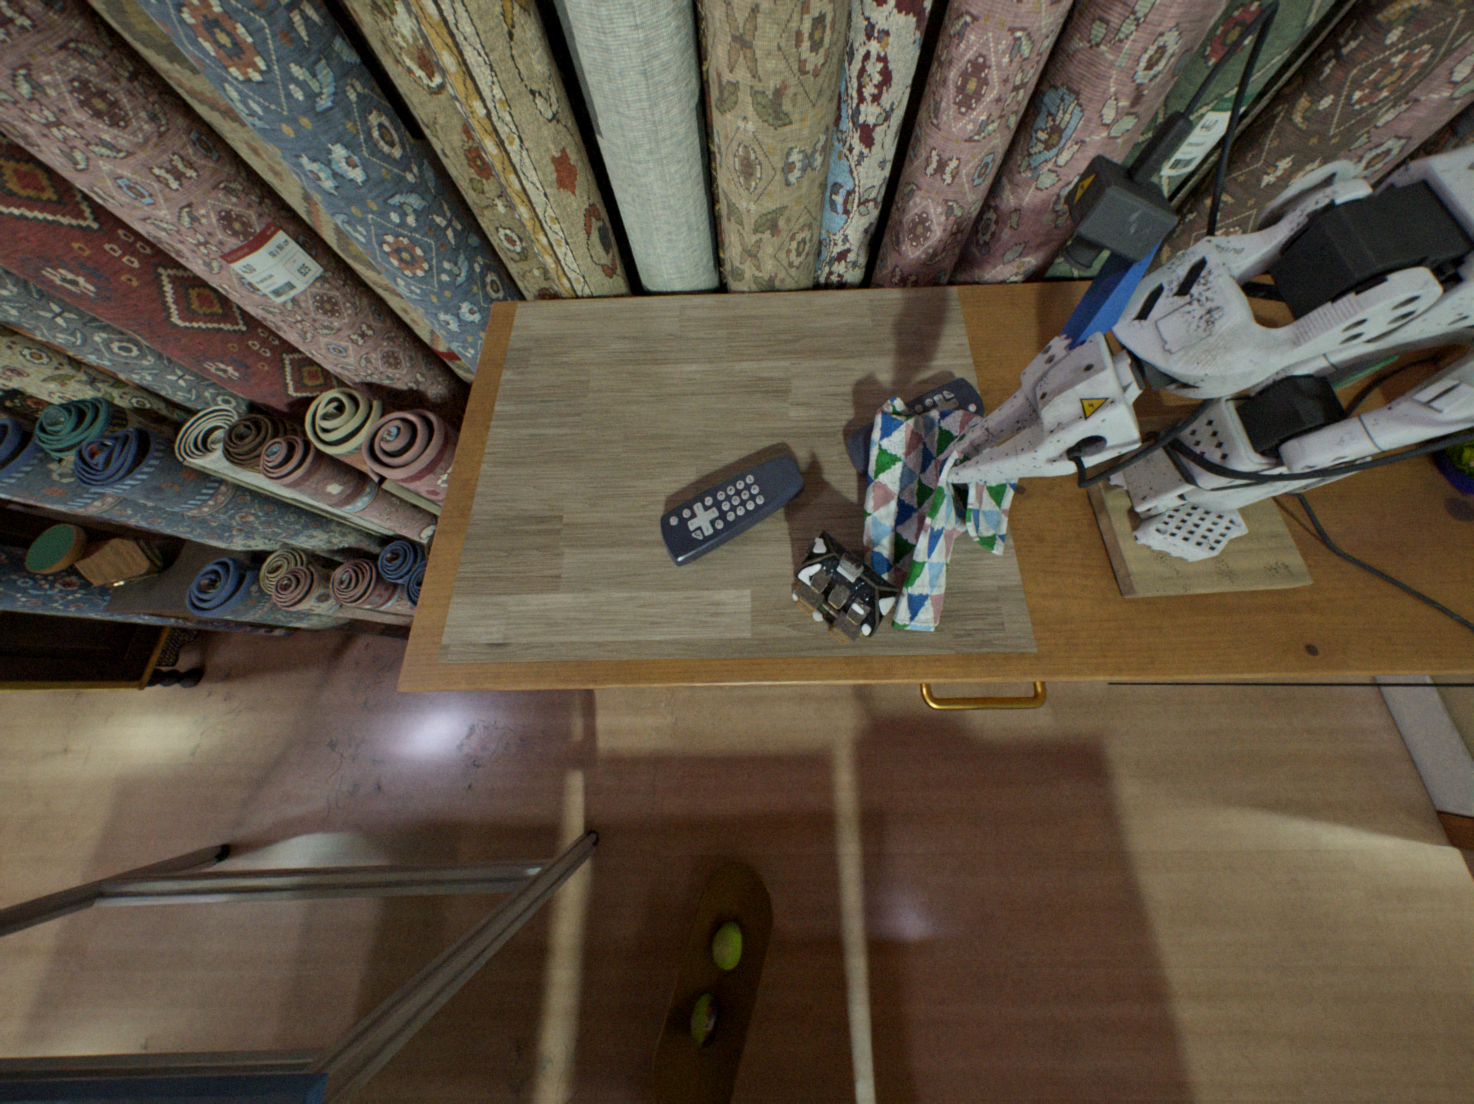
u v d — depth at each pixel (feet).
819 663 1.029
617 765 3.647
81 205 1.426
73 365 2.023
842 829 3.450
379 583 2.586
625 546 1.138
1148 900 3.246
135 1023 3.165
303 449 1.805
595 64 1.054
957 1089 2.931
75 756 3.786
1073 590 1.070
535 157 1.143
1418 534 1.094
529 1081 3.003
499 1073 3.021
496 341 1.385
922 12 1.064
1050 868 3.328
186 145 1.239
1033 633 1.039
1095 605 1.057
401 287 1.499
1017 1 0.895
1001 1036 3.015
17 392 2.070
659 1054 2.871
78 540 2.478
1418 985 3.045
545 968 3.208
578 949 3.240
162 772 3.724
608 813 3.531
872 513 1.073
